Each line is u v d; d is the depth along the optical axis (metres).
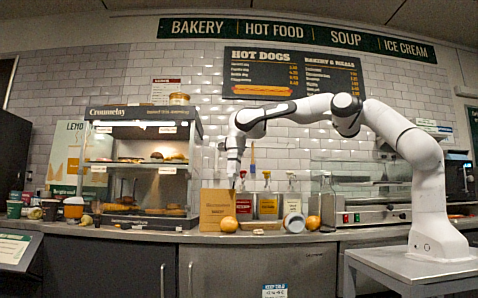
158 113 1.233
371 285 0.989
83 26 1.816
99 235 0.921
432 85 1.977
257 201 1.491
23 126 1.488
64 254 0.908
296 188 1.729
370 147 1.823
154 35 1.845
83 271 0.905
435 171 0.738
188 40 1.858
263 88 1.806
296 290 0.964
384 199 1.225
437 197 0.684
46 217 1.018
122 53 1.789
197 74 1.806
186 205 1.173
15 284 0.863
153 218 1.152
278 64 1.848
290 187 1.552
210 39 1.873
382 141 1.765
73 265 0.904
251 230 1.189
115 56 1.781
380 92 1.908
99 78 1.744
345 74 1.884
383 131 0.834
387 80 1.936
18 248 0.854
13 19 1.762
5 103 1.630
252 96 1.790
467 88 1.957
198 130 1.436
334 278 0.983
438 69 2.015
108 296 0.898
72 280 0.893
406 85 1.946
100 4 1.765
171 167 1.196
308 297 0.963
